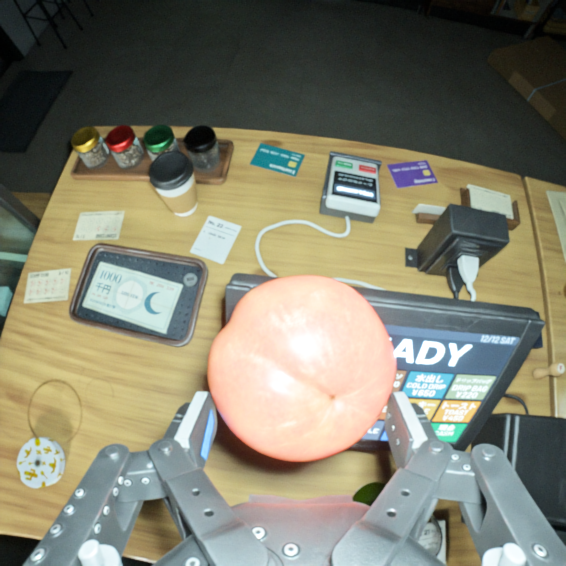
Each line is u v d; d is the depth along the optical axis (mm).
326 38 2125
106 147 591
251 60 2006
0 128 1782
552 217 609
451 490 109
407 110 1895
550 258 576
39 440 423
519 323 261
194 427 129
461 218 435
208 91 1892
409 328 271
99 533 82
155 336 498
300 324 128
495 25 2299
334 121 1830
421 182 615
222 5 2266
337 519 88
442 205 601
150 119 1807
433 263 510
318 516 89
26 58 2030
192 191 521
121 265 534
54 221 565
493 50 2061
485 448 108
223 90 1896
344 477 446
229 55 2023
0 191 460
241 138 635
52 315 506
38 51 2058
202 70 1964
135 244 553
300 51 2055
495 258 570
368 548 70
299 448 132
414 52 2123
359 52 2080
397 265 557
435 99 1950
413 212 576
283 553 76
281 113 1837
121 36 2116
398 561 73
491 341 274
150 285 520
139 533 404
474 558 405
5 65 1994
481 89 2029
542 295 551
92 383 474
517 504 84
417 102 1927
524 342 271
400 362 289
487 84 2056
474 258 459
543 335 524
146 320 502
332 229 574
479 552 91
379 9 2320
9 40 1911
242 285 263
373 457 456
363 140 1790
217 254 552
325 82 1946
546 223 603
